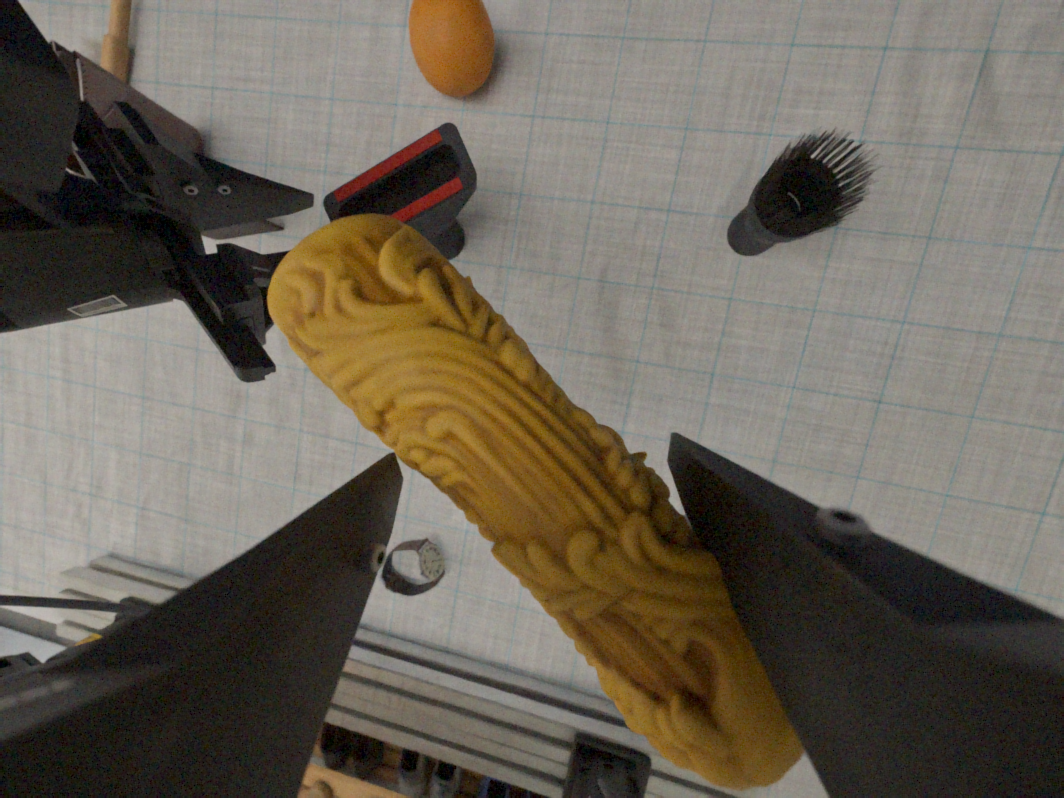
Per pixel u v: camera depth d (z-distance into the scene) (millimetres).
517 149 326
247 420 394
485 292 342
